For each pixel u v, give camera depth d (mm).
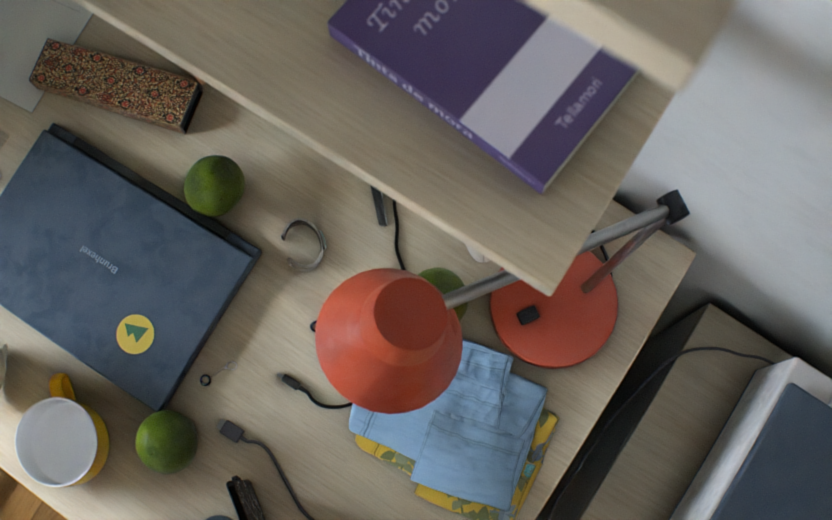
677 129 944
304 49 692
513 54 667
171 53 693
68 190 1154
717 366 1286
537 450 1113
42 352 1141
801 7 647
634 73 665
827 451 1080
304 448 1119
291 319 1148
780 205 951
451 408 1099
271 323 1148
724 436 1225
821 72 702
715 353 1289
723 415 1273
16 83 1209
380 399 779
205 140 1192
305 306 1151
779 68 735
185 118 1188
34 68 1179
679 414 1274
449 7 674
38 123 1199
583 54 667
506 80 663
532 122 657
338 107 683
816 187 870
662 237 1167
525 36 670
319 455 1117
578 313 1127
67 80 1176
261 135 1193
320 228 1170
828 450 1080
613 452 1318
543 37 670
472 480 1081
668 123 944
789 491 1071
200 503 1106
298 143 1191
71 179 1157
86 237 1143
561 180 672
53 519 1827
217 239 1142
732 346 1291
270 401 1129
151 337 1118
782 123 807
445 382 801
